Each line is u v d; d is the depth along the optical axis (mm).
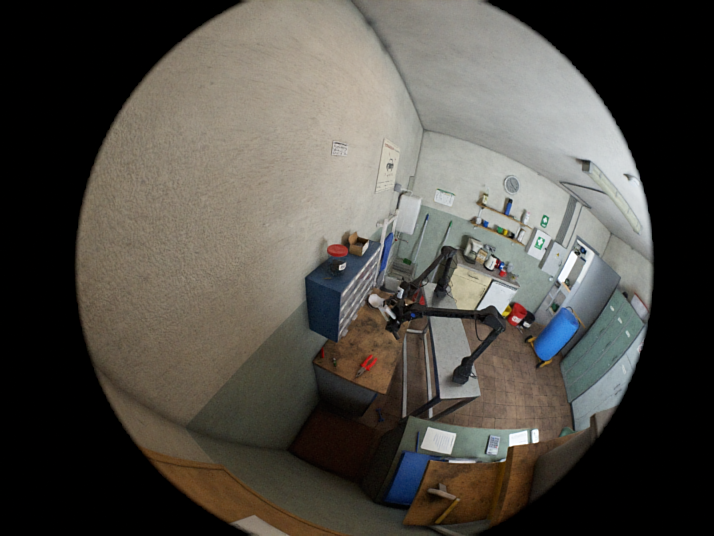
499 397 1445
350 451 972
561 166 886
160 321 169
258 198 344
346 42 271
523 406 1237
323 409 1357
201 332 270
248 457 310
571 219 1563
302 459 876
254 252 387
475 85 559
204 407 255
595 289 1350
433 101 1037
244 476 166
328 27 181
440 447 630
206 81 98
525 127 725
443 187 2440
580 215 1433
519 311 2630
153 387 122
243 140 241
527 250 2158
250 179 302
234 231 312
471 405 1422
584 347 1163
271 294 492
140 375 99
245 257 363
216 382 311
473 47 247
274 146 319
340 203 723
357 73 415
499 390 1531
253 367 467
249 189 311
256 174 311
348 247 886
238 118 203
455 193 2407
